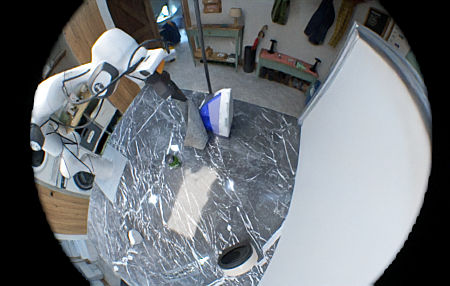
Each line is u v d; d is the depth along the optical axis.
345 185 0.219
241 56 1.864
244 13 1.155
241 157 0.609
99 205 0.437
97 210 0.416
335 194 0.246
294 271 0.210
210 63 2.061
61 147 0.158
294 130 0.672
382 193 0.092
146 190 0.526
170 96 0.304
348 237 0.126
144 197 0.509
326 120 0.405
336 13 0.573
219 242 0.437
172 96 0.335
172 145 0.634
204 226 0.470
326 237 0.195
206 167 0.588
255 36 1.470
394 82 0.071
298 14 0.896
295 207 0.446
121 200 0.484
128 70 0.176
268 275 0.312
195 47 1.920
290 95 1.751
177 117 0.710
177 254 0.393
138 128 0.683
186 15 1.282
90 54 0.427
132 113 0.740
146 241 0.402
